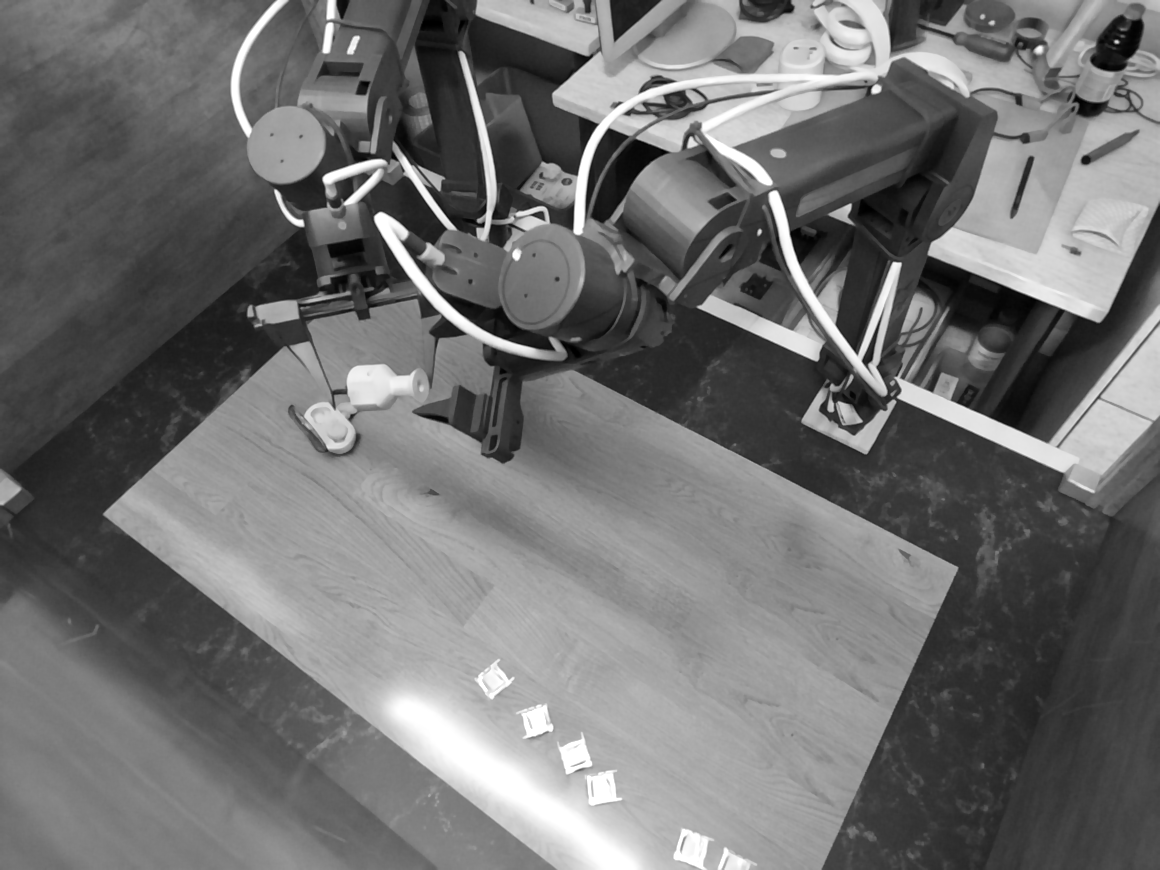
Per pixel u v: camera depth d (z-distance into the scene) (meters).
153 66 0.915
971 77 1.316
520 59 2.272
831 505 0.906
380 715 0.804
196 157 1.011
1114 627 0.702
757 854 0.720
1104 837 0.523
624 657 0.824
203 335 1.099
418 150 2.033
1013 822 0.696
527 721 0.792
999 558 0.863
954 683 0.794
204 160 1.022
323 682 0.826
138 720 0.366
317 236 0.575
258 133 0.602
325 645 0.847
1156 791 0.490
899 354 0.831
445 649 0.838
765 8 1.487
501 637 0.842
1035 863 0.608
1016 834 0.675
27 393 0.963
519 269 0.463
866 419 0.931
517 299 0.462
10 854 0.157
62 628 0.449
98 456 0.997
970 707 0.781
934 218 0.619
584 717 0.793
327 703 0.815
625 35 1.276
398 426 0.997
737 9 1.490
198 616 0.874
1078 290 1.077
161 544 0.923
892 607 0.838
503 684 0.813
